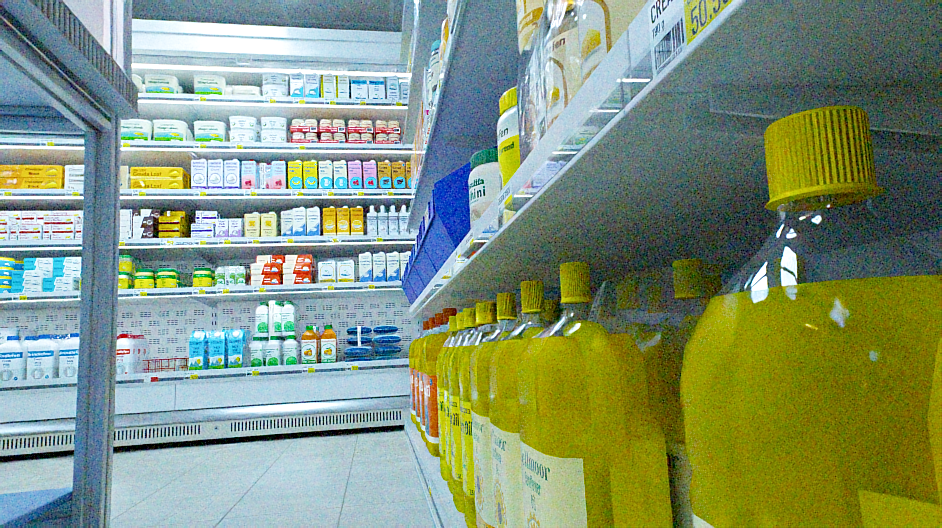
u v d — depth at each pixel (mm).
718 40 219
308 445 2797
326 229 3370
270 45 3304
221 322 3758
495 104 1113
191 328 3727
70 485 2190
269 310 3333
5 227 3124
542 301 598
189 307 3741
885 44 252
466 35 864
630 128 333
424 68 1584
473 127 1224
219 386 3039
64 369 3070
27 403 2902
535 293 595
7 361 3040
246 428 3005
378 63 3449
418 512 1557
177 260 3743
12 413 2888
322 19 3644
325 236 3341
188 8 3486
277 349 3239
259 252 3592
